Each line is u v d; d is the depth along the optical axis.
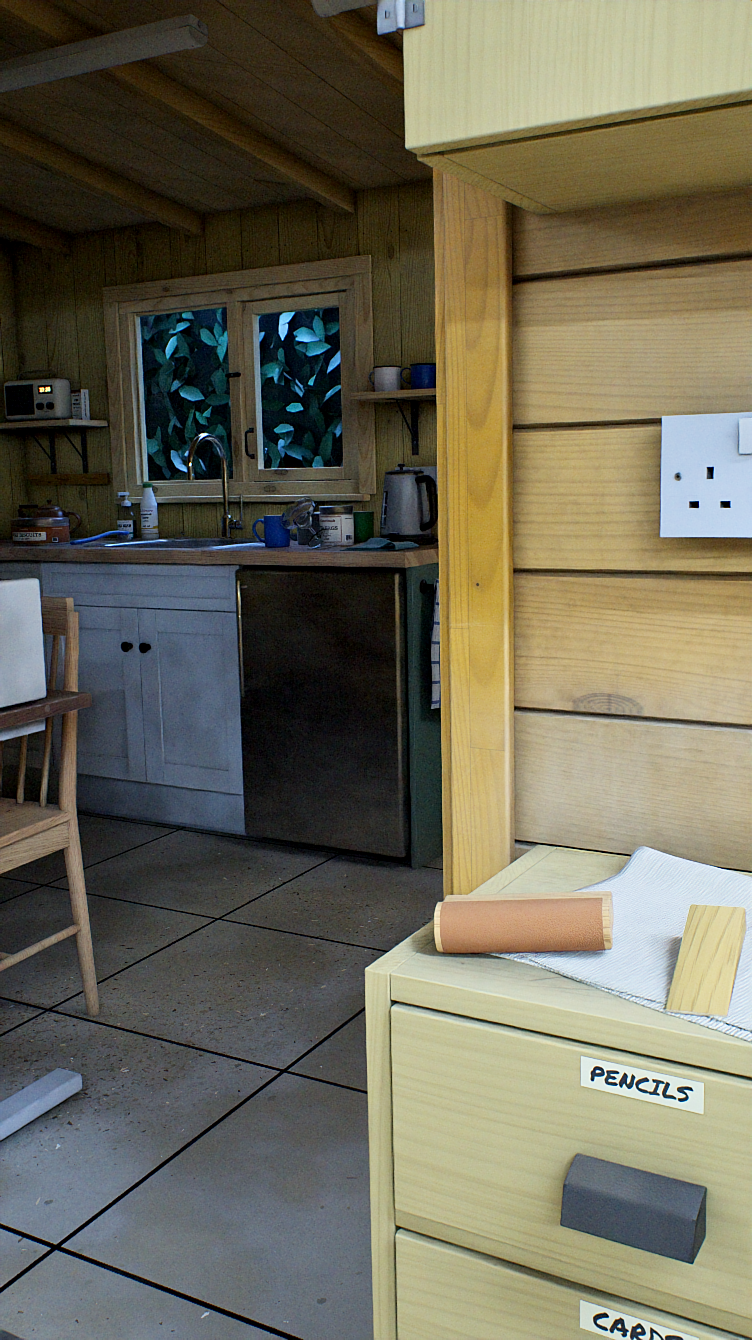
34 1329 1.620
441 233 0.976
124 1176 1.971
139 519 4.497
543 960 0.766
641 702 0.955
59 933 2.469
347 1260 1.747
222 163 3.676
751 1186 0.659
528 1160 0.725
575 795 0.994
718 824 0.940
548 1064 0.709
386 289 3.874
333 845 3.553
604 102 0.686
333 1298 1.667
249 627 3.585
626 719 0.967
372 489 3.987
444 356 0.990
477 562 0.989
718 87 0.656
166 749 3.871
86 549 3.849
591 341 0.933
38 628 2.054
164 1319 1.633
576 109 0.694
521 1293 0.741
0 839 2.283
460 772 1.025
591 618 0.965
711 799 0.939
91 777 4.125
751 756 0.920
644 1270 0.698
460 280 0.961
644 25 0.670
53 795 4.224
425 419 3.873
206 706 3.767
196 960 2.849
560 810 1.003
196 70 3.037
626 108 0.681
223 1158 2.016
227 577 3.657
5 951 2.931
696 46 0.658
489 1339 0.757
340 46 2.725
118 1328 1.618
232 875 3.455
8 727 2.034
